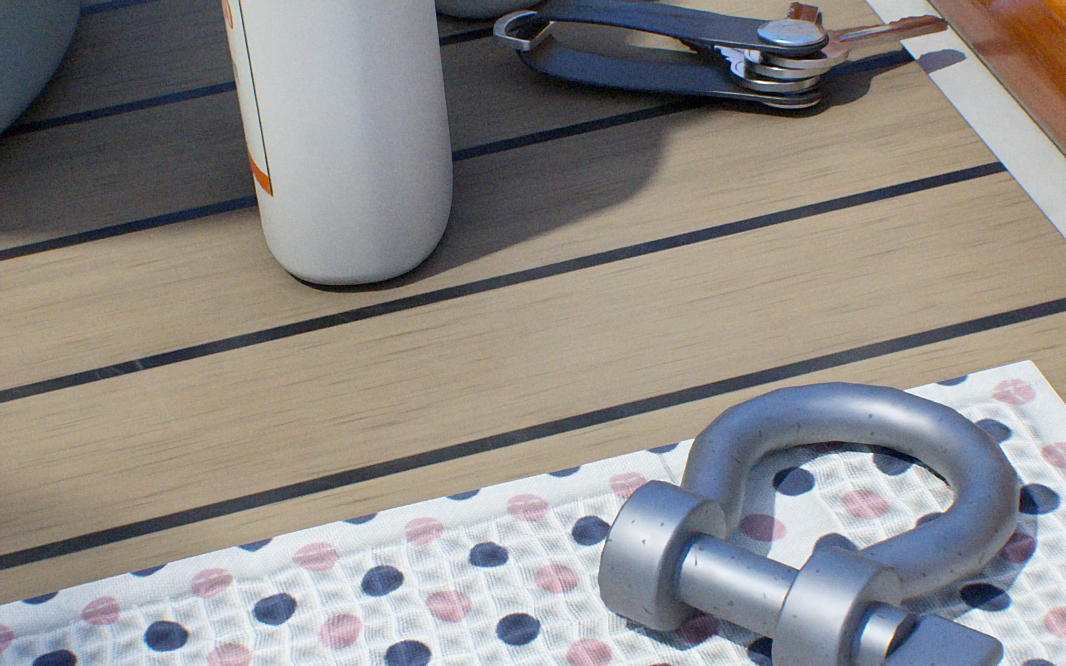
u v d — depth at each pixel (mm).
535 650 442
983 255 531
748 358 509
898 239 538
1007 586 446
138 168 583
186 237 559
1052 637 435
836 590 412
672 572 430
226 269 548
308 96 505
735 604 425
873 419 472
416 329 525
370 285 539
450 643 445
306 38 497
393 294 536
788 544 459
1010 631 437
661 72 594
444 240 551
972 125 581
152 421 507
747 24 584
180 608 458
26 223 568
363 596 456
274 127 513
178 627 454
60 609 460
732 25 583
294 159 516
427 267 543
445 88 602
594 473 479
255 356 522
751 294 526
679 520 428
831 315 518
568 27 621
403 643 446
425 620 450
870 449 479
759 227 546
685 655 438
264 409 507
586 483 477
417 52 514
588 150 575
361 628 450
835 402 473
